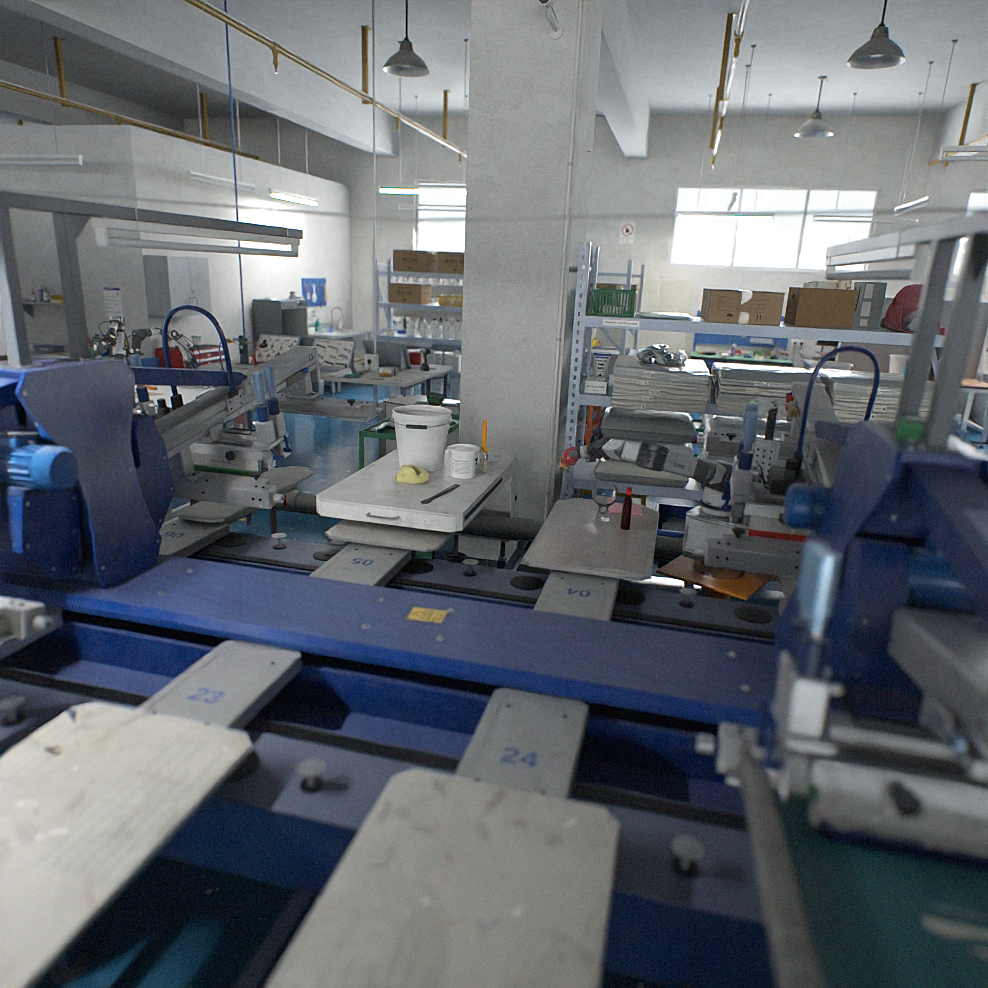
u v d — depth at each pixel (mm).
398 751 1683
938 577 1456
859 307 4053
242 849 1546
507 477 3431
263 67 7861
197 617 2065
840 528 1700
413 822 1360
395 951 1102
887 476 1497
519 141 3871
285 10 6844
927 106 9327
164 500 2519
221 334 2820
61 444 2073
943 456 1480
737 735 1355
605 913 1184
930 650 1265
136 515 2322
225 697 1771
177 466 2744
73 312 2204
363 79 7345
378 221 12030
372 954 1096
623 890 1337
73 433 2115
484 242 4060
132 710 1658
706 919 1307
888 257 1973
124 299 7803
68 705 1809
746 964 1312
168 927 2106
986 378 10203
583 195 4195
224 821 1536
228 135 12252
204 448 2890
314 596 2220
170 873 2291
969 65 7572
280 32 7505
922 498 1408
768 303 3866
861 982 854
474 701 1904
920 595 1475
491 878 1243
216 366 7045
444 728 1951
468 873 1251
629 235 11138
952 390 1485
